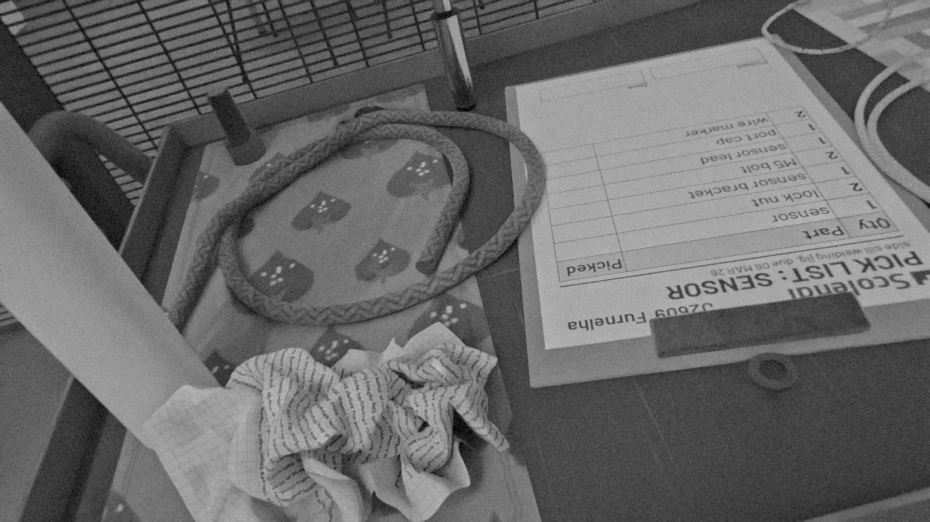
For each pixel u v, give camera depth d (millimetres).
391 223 459
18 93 659
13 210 252
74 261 276
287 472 300
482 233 431
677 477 279
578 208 422
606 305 355
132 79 3166
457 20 503
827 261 344
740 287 344
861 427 278
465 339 363
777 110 454
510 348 353
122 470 348
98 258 287
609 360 329
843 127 425
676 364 318
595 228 404
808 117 440
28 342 851
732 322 320
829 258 345
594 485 285
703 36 564
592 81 540
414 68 613
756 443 283
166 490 332
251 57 3031
